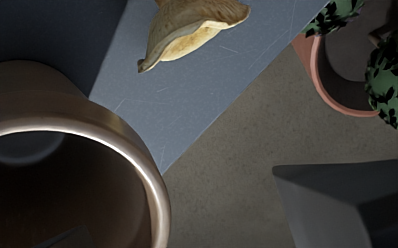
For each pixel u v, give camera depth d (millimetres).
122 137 281
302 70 1624
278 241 1872
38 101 276
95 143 357
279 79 1620
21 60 354
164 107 395
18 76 323
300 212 117
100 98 382
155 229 311
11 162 379
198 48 383
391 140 1800
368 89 1176
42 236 353
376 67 1155
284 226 1850
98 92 380
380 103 1158
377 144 1794
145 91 387
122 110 389
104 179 350
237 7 339
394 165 95
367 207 74
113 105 386
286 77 1622
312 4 387
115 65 375
